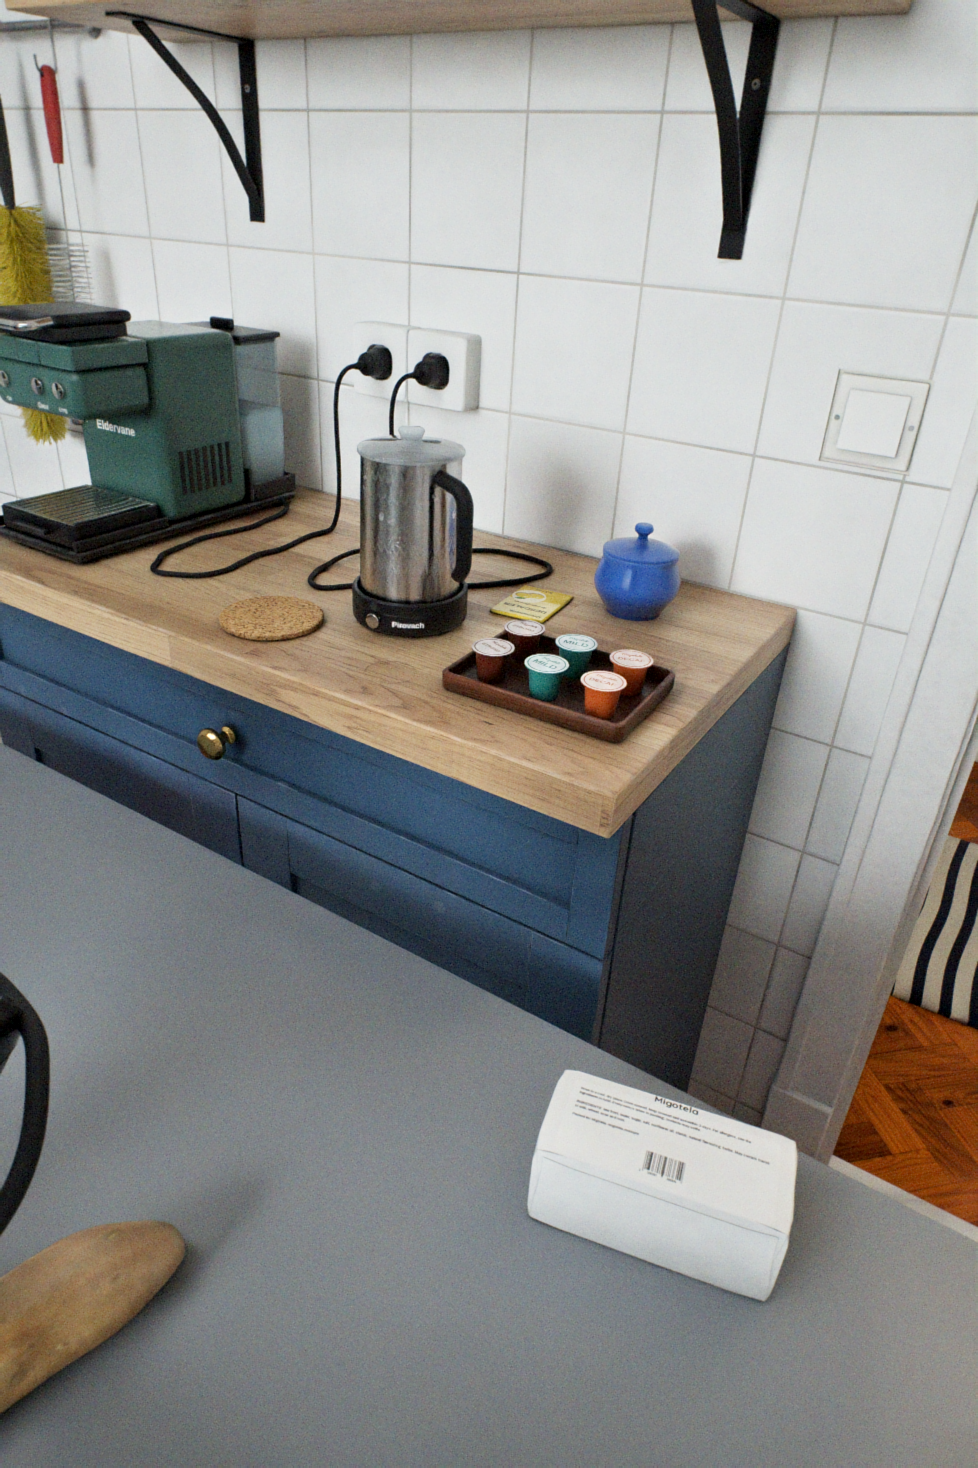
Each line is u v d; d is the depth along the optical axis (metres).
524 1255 0.562
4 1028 0.301
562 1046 0.703
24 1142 0.285
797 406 0.938
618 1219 0.553
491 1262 0.558
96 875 0.850
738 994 1.279
